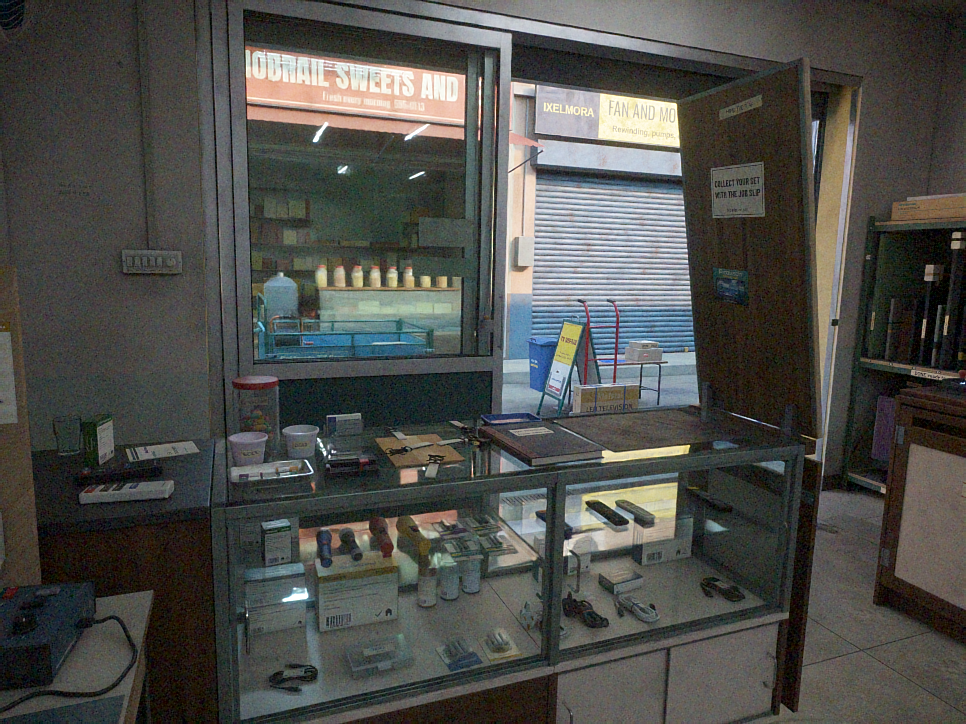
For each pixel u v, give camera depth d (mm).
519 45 3253
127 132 2454
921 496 2519
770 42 3467
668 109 8440
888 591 2714
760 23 3427
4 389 1004
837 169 3915
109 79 2410
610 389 5274
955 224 3431
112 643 983
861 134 3794
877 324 3895
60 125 2375
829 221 3978
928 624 2561
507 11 2922
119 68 2416
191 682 1263
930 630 2528
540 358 5960
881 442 3957
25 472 1031
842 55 3659
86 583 1041
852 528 3511
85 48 2369
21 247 2384
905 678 2226
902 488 2585
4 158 2328
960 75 3857
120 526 1170
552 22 3012
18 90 2315
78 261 2456
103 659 944
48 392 2481
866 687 2174
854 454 4156
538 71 3302
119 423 2585
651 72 3493
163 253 2523
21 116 2329
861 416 4130
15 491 1029
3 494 1024
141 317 2560
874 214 3922
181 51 2481
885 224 3798
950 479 2414
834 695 2129
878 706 2080
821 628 2525
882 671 2262
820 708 2064
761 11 3418
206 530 1233
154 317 2577
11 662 865
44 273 2422
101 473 1325
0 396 1004
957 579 2401
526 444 1604
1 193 2303
